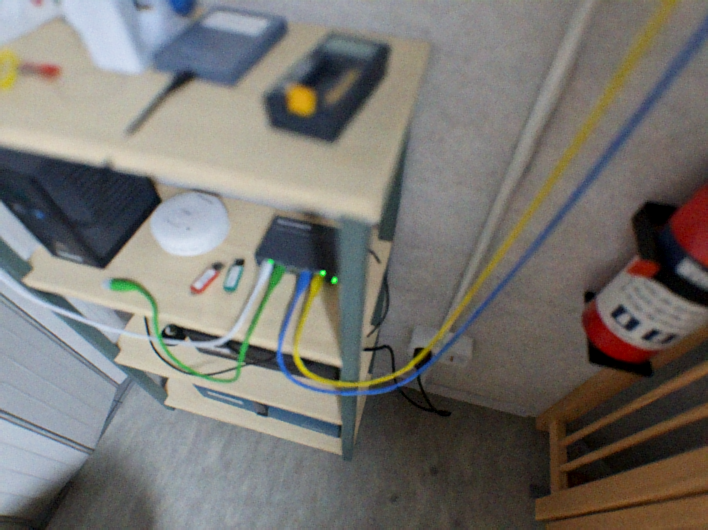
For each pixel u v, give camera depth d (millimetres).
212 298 540
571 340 736
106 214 535
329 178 268
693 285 404
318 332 514
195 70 326
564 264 587
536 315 703
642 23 340
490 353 849
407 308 791
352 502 930
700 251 388
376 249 598
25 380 756
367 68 302
